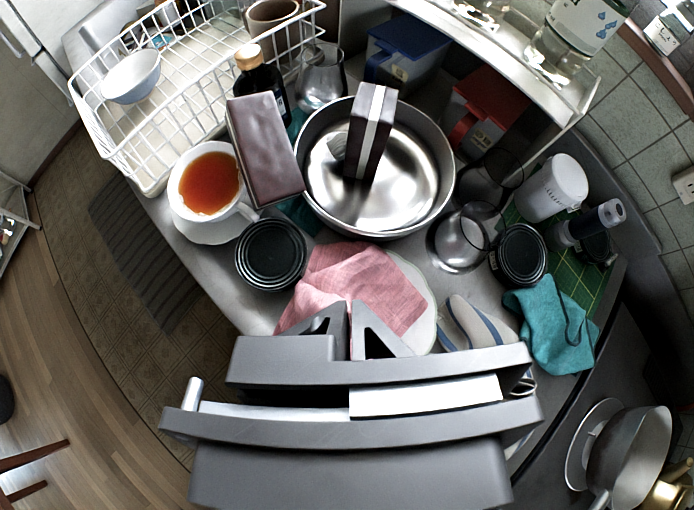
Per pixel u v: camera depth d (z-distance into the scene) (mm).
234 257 307
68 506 689
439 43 325
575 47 173
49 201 1082
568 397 358
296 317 250
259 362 75
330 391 78
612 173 331
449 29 243
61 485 723
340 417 69
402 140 383
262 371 73
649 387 348
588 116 310
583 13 137
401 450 58
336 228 325
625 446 222
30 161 964
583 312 310
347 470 55
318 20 389
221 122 353
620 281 387
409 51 314
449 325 339
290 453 59
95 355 965
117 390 947
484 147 349
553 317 340
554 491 301
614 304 400
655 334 417
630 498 215
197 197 299
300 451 59
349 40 375
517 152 407
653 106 207
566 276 373
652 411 261
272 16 338
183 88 256
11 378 811
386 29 322
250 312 328
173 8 571
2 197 858
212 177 305
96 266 1053
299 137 315
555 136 245
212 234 331
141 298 1043
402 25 328
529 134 411
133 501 815
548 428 346
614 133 291
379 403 67
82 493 750
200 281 329
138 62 327
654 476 209
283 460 57
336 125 371
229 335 1065
